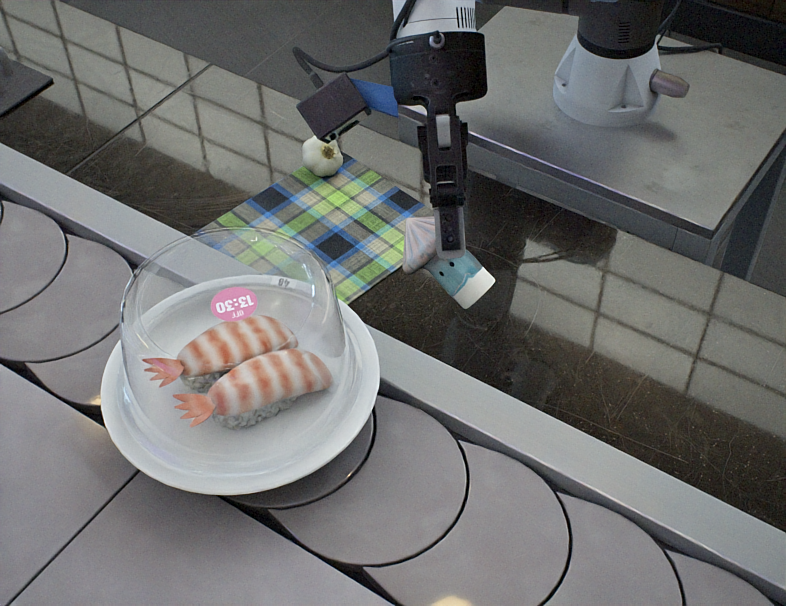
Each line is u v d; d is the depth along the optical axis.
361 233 1.153
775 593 0.512
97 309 0.643
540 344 1.043
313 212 1.178
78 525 0.536
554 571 0.518
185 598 0.508
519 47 1.351
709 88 1.283
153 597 0.509
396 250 1.134
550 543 0.528
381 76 2.589
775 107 1.254
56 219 0.707
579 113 1.238
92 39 1.423
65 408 0.587
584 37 1.198
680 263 1.115
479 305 1.080
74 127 1.293
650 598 0.508
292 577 0.514
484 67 0.808
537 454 0.560
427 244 0.806
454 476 0.556
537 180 1.223
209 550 0.525
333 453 0.531
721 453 0.951
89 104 1.325
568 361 1.027
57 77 1.365
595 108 1.223
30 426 0.579
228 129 1.286
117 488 0.551
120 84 1.352
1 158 0.737
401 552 0.527
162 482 0.524
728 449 0.954
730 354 1.029
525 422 0.574
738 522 0.530
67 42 1.419
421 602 0.508
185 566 0.519
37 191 0.713
